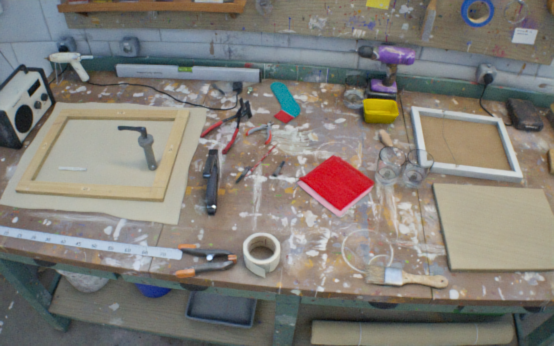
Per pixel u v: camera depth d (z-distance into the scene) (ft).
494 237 3.571
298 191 4.053
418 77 5.018
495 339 4.743
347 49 4.976
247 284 3.381
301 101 5.015
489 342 4.769
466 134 4.585
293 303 3.958
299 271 3.454
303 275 3.428
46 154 4.353
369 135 4.605
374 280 3.343
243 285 3.400
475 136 4.563
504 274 3.368
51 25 5.132
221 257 3.548
